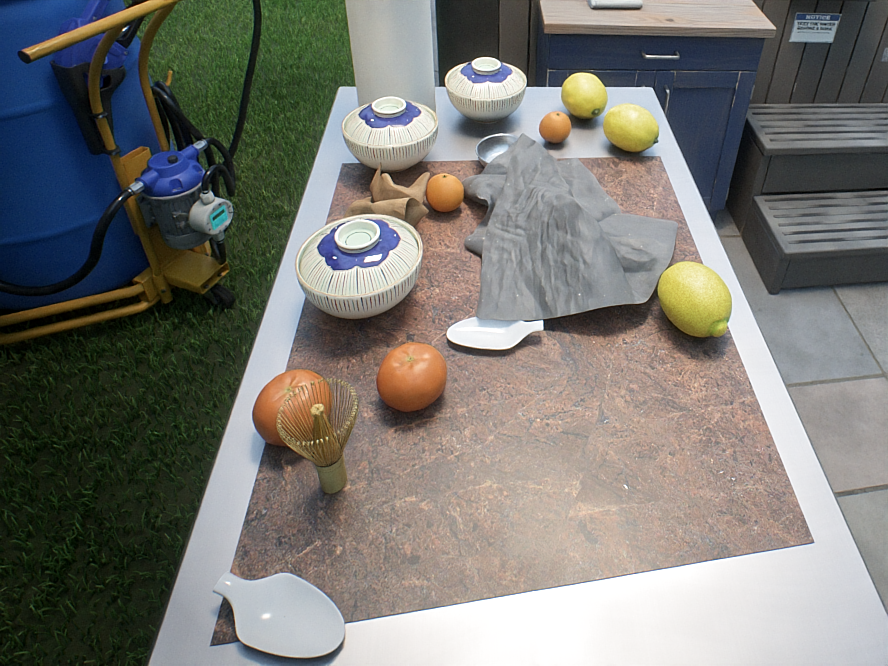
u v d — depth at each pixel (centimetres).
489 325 72.4
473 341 70.3
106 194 156.1
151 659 45.7
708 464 62.2
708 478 61.0
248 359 66.4
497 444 61.5
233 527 53.2
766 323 196.2
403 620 49.2
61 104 141.5
